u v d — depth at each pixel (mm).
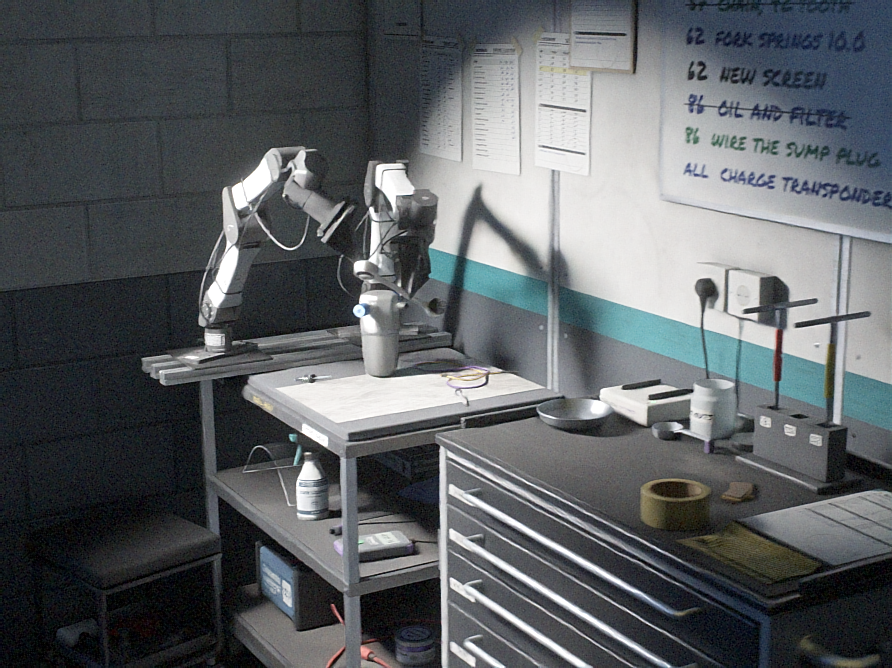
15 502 3723
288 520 3388
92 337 3739
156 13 3658
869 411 2512
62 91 3580
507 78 3371
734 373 2809
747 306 2685
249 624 3618
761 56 2610
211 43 3744
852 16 2411
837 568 2010
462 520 2667
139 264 3764
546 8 3207
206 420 3686
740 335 2780
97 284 3719
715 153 2751
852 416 2549
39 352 3677
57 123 3592
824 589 1988
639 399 2739
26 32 3509
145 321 3803
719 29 2698
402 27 3767
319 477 3368
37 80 3545
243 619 3652
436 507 3463
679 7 2789
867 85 2401
